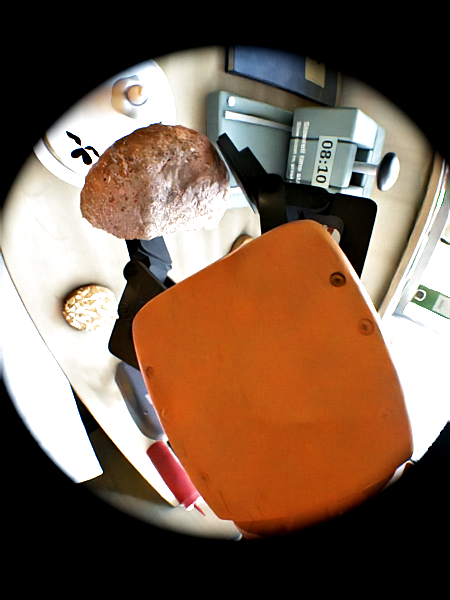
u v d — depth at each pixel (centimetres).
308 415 6.5
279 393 6.9
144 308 9.8
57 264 21.8
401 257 48.4
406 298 58.3
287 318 7.4
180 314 8.9
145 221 10.7
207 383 7.8
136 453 47.2
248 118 26.7
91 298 24.6
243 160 10.2
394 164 26.0
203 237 34.8
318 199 9.2
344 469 5.9
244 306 8.0
